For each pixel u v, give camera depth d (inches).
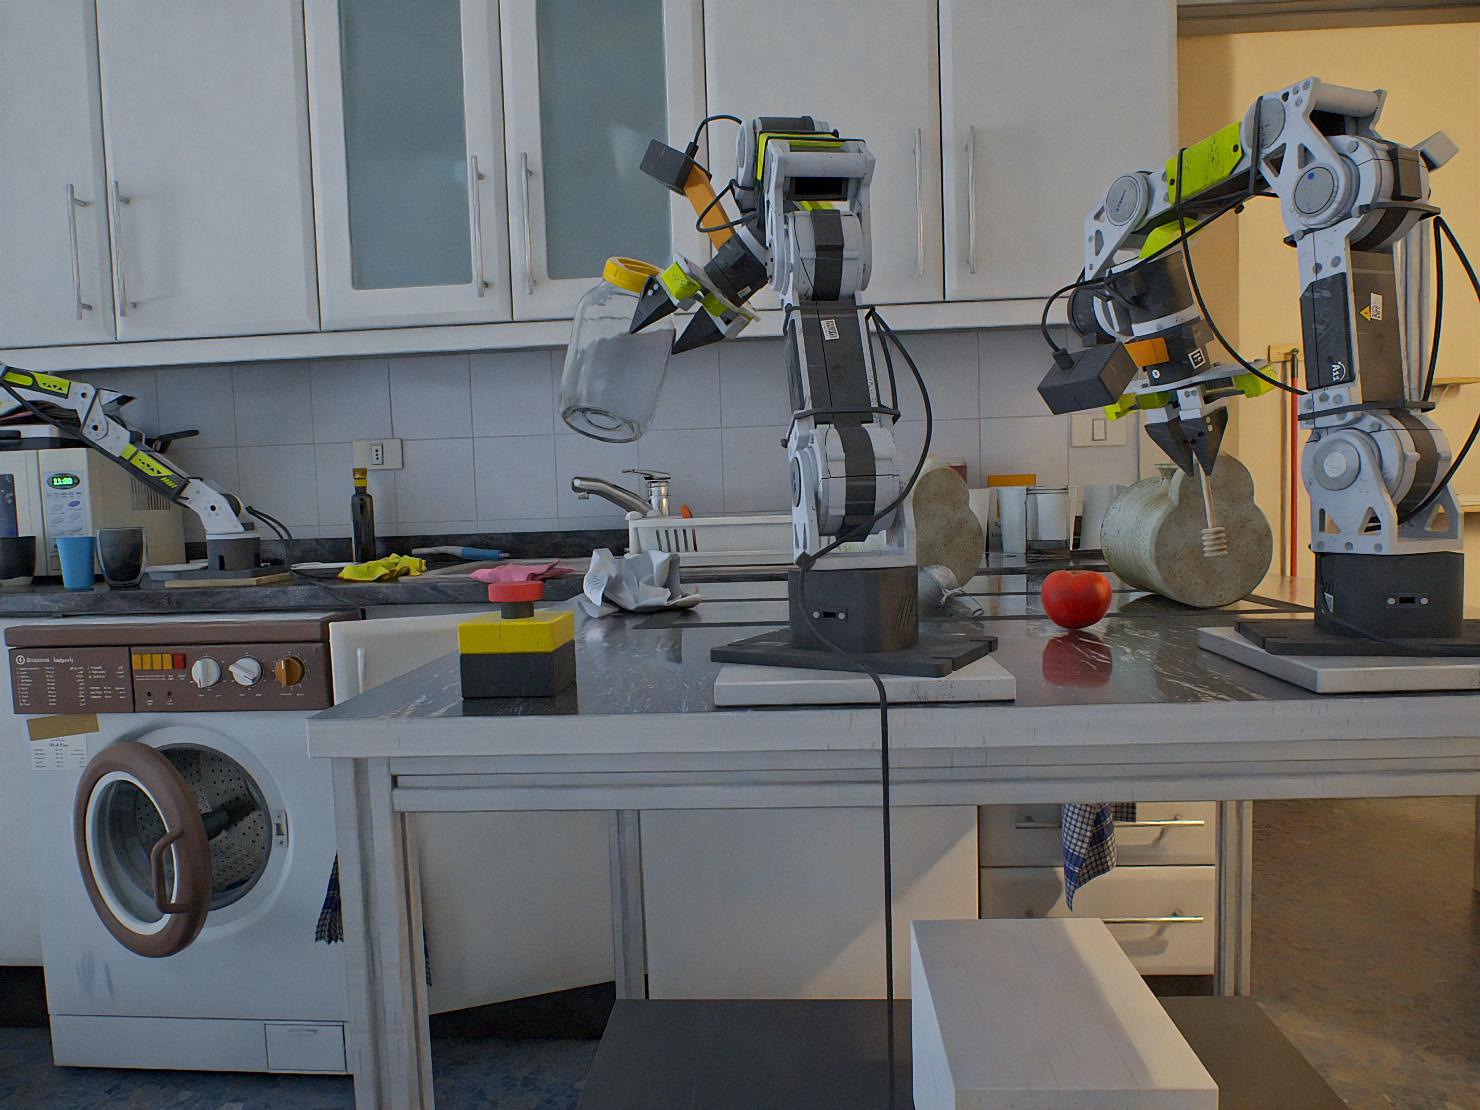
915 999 48.25
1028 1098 35.41
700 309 41.37
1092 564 65.96
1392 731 23.71
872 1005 59.99
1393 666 24.17
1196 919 66.08
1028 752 24.66
